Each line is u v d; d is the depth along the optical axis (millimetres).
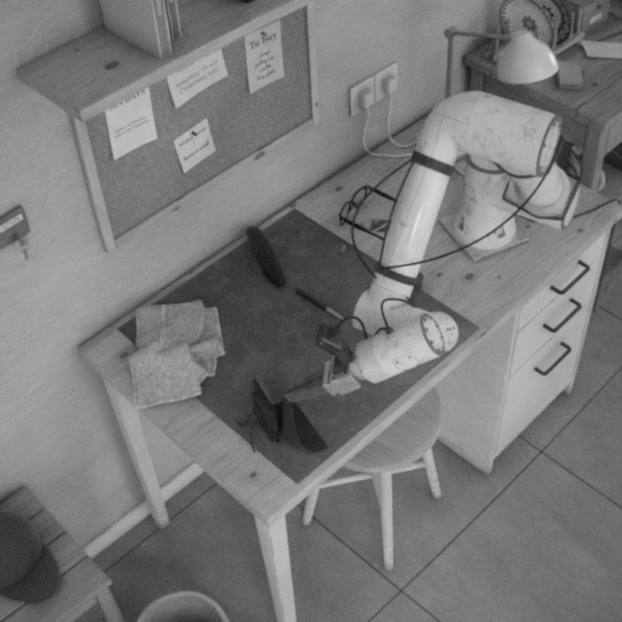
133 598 2388
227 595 2390
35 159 1694
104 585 1938
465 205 2136
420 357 1616
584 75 2466
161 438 2449
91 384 2135
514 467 2629
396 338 1625
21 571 1908
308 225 2257
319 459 1795
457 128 1653
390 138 2461
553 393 2675
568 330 2482
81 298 1971
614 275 3014
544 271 2122
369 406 1878
